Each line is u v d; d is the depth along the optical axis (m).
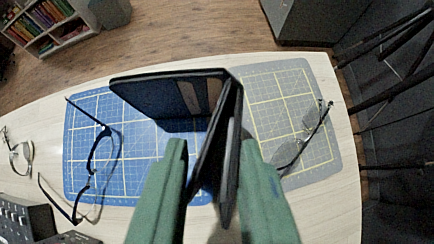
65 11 0.789
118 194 0.189
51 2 0.649
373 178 0.825
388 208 0.614
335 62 1.077
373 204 0.749
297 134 0.206
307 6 0.712
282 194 0.065
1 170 0.189
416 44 0.396
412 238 0.282
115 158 0.199
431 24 0.260
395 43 0.412
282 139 0.205
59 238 0.133
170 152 0.088
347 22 0.794
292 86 0.221
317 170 0.195
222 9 1.179
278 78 0.223
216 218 0.187
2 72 1.044
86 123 0.210
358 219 0.179
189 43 1.099
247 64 0.228
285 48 1.093
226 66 0.230
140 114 0.212
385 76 0.673
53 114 0.217
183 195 0.088
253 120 0.210
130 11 1.161
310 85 0.221
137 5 1.219
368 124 0.817
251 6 1.191
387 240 0.379
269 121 0.210
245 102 0.215
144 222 0.052
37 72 1.102
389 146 0.701
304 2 0.686
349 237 0.174
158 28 1.139
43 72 1.096
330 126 0.208
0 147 0.201
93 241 0.164
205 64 0.231
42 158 0.200
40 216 0.151
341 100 0.220
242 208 0.084
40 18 0.705
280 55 0.235
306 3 0.692
